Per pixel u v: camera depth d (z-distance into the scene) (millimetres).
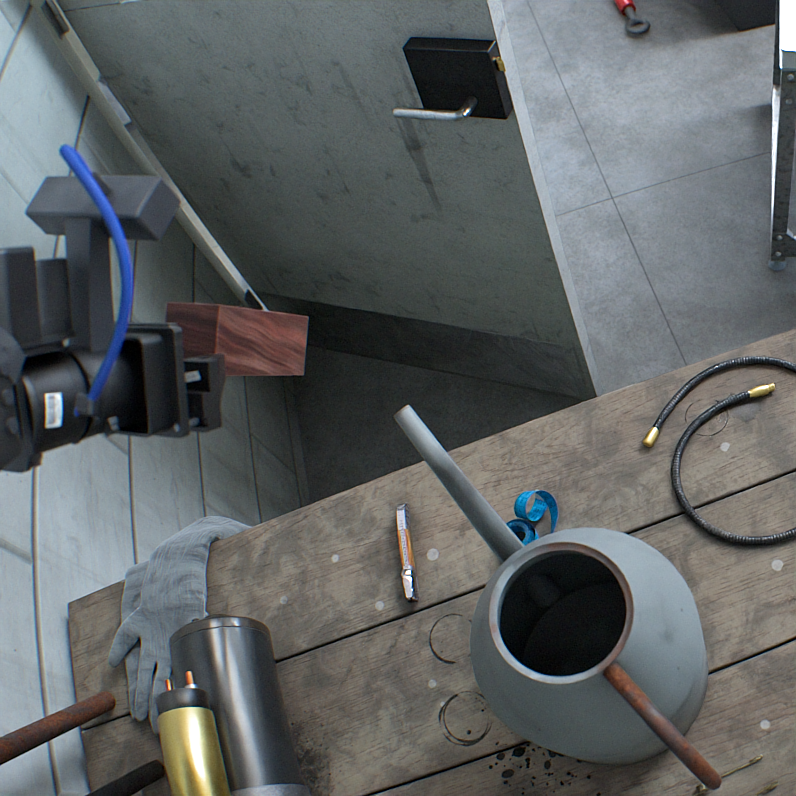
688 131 2557
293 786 665
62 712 638
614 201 2412
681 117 2587
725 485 906
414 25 1057
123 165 1293
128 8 1034
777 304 2261
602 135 2541
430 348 2000
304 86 1197
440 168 1355
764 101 2635
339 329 2005
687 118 2585
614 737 611
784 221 2113
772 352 984
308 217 1558
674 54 2739
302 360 618
